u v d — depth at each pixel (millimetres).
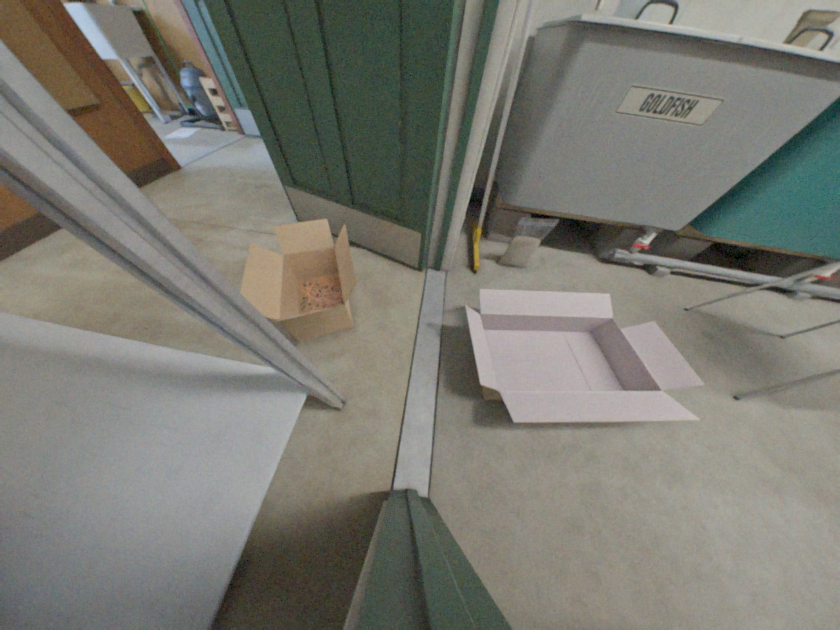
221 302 215
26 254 1004
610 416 547
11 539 309
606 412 558
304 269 944
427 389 719
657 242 1165
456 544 274
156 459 388
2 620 261
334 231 1159
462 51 490
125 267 152
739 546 515
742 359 860
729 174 762
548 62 710
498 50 479
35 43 938
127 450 393
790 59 535
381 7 466
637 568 488
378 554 208
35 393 438
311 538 495
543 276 1103
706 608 450
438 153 649
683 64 585
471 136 620
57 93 1032
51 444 388
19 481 351
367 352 793
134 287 916
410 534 277
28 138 92
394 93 576
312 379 430
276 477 559
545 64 733
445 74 496
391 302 943
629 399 600
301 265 922
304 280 987
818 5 706
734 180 773
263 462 397
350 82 606
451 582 162
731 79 587
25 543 308
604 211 952
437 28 447
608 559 497
